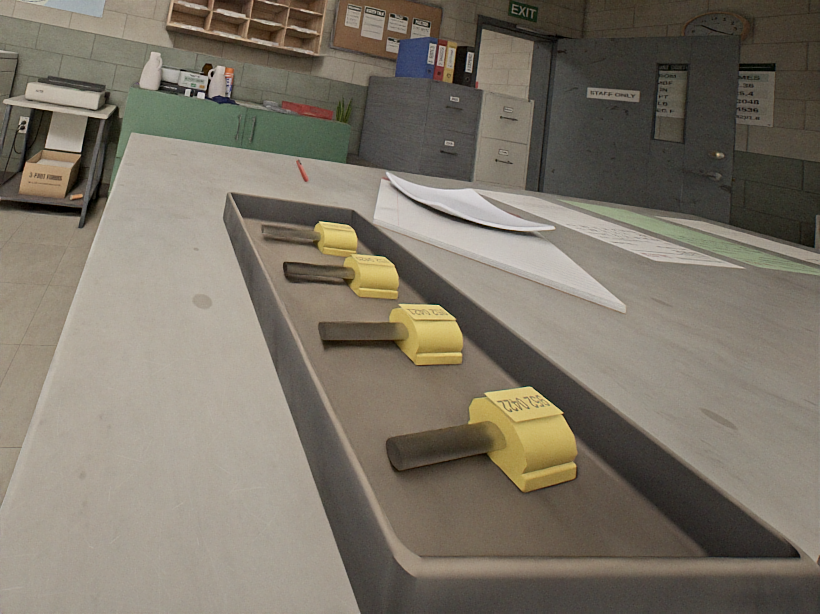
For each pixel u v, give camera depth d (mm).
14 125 2311
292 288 232
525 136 2365
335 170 666
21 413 899
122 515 103
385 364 179
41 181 1940
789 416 201
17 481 107
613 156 2756
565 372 163
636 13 2967
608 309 294
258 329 192
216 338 180
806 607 96
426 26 2952
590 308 290
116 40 2466
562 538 115
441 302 233
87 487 108
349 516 101
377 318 216
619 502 130
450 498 121
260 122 2021
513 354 185
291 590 94
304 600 93
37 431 121
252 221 333
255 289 210
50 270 1498
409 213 444
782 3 2273
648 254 482
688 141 2449
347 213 350
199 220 322
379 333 185
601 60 2926
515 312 261
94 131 2409
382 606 85
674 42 2593
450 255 349
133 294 202
